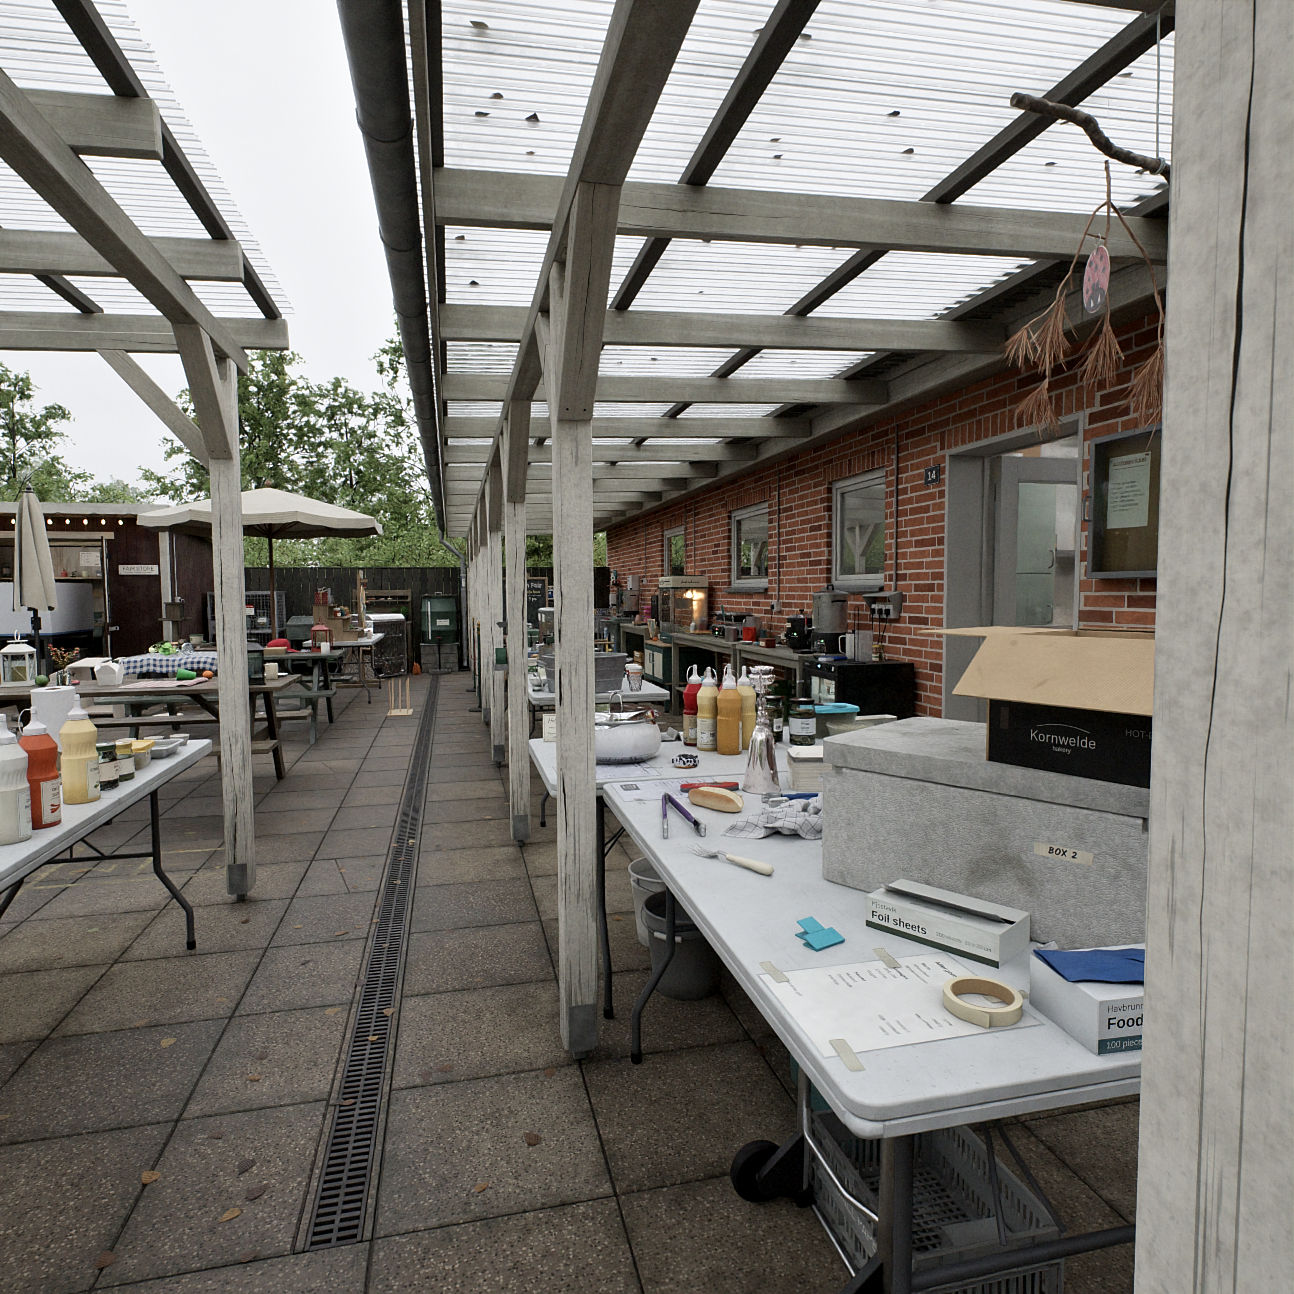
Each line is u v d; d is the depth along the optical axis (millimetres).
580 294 1852
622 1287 1511
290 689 11010
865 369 4190
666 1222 1667
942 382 3981
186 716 5657
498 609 5941
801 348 3305
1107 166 1794
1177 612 316
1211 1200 307
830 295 3061
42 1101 2080
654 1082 2142
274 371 29517
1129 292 2876
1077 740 1219
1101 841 1192
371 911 3306
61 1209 1714
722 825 1911
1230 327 292
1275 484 278
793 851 1717
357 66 1581
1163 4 1349
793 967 1189
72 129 1902
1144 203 2476
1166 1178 327
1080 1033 985
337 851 4079
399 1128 1965
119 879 3699
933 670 4791
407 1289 1510
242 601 3374
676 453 6189
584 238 1761
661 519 10842
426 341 3355
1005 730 1311
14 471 26431
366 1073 2196
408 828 4471
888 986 1129
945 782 1359
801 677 5355
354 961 2859
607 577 14424
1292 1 269
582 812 2181
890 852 1438
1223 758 298
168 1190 1766
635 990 2636
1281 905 279
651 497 9150
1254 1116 290
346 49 1565
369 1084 2151
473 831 4404
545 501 8881
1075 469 4772
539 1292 1502
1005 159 2100
